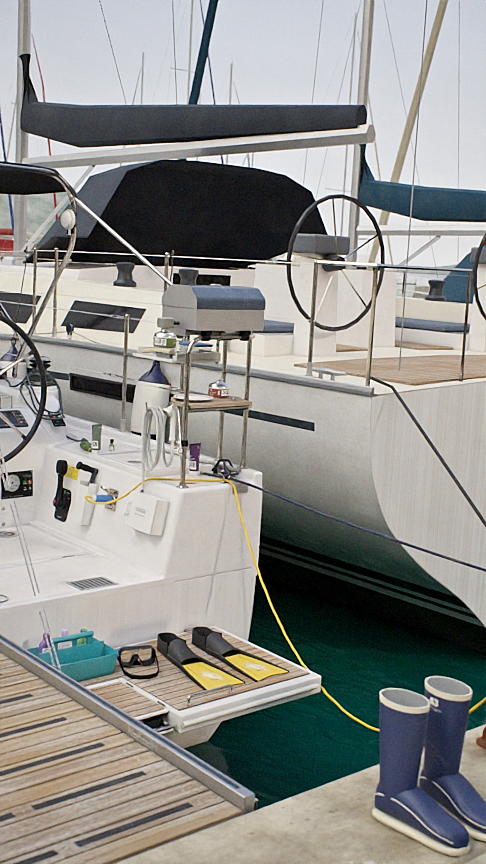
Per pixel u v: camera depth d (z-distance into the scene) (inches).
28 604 184.51
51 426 243.45
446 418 236.44
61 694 147.47
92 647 185.62
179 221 405.21
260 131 349.46
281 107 341.46
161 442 203.94
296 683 185.34
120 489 216.61
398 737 115.14
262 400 244.12
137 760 129.58
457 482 204.95
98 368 290.18
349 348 303.40
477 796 118.57
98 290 325.09
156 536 205.63
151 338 294.12
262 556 313.32
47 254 379.10
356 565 270.97
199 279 379.78
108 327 311.05
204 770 124.55
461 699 118.04
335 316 285.99
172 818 116.76
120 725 137.46
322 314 282.85
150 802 119.84
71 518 223.60
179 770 127.63
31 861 107.13
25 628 184.87
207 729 215.59
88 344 292.50
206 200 402.59
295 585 316.40
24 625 184.66
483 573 253.84
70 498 229.06
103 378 289.09
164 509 203.68
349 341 316.65
